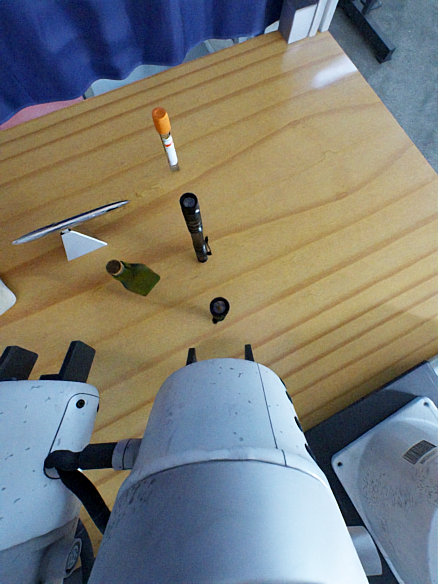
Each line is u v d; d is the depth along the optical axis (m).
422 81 1.293
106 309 0.255
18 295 0.256
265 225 0.280
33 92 0.291
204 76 0.322
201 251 0.227
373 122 0.314
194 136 0.302
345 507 0.201
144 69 0.578
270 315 0.258
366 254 0.276
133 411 0.236
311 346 0.253
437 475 0.148
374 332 0.258
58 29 0.252
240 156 0.298
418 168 0.301
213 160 0.296
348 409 0.217
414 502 0.148
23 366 0.129
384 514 0.166
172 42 0.298
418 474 0.156
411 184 0.296
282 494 0.050
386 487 0.170
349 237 0.279
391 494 0.164
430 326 0.260
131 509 0.052
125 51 0.297
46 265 0.263
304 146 0.303
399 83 1.286
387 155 0.304
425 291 0.268
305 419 0.238
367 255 0.275
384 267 0.273
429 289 0.269
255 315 0.258
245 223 0.280
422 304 0.265
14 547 0.071
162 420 0.084
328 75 0.328
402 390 0.221
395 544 0.157
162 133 0.227
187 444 0.070
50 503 0.083
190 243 0.273
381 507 0.170
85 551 0.116
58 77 0.281
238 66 0.327
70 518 0.090
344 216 0.285
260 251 0.273
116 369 0.243
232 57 0.330
